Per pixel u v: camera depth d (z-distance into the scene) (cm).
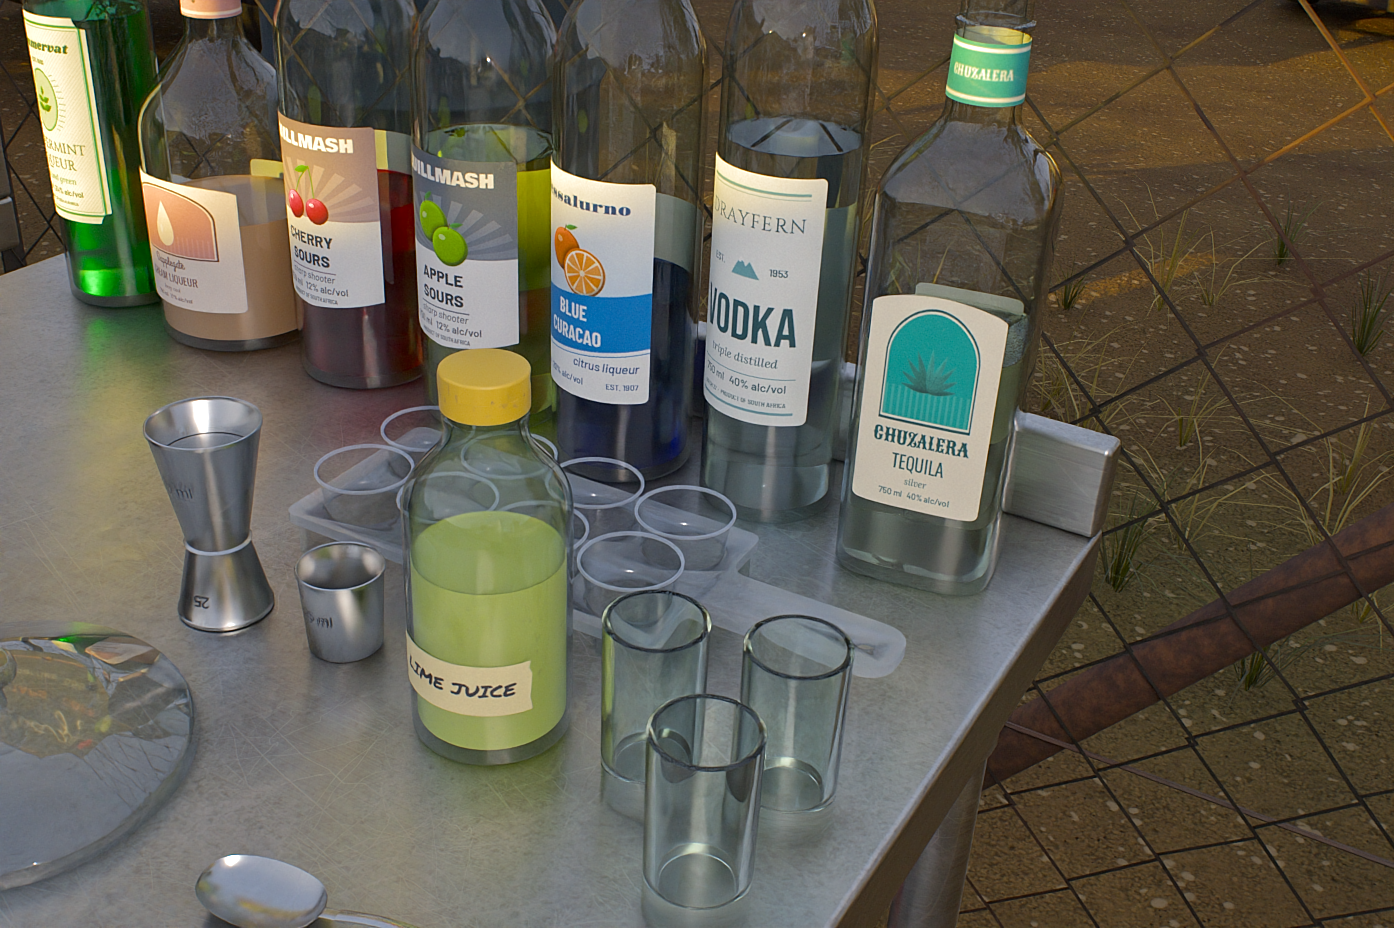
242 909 48.9
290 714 58.0
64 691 58.6
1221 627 84.4
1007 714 65.1
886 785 56.0
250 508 61.6
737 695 60.3
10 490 71.5
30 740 56.0
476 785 55.0
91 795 53.6
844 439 76.8
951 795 59.7
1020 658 64.0
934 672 62.2
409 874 50.9
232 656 61.0
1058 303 326.9
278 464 74.8
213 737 56.6
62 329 87.3
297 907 49.0
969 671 62.4
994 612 66.3
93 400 79.8
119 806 53.1
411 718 58.1
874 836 53.6
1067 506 71.8
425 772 55.5
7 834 51.7
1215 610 85.1
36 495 71.2
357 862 51.3
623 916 49.7
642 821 53.7
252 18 434.9
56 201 88.0
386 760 55.9
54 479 72.5
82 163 85.5
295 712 58.1
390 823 53.0
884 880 53.9
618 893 50.6
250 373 83.5
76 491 71.6
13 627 62.0
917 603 66.6
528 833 52.9
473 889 50.5
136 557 67.0
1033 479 72.1
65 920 48.5
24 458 74.1
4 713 57.3
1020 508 73.2
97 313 89.5
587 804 54.4
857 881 51.7
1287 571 81.9
